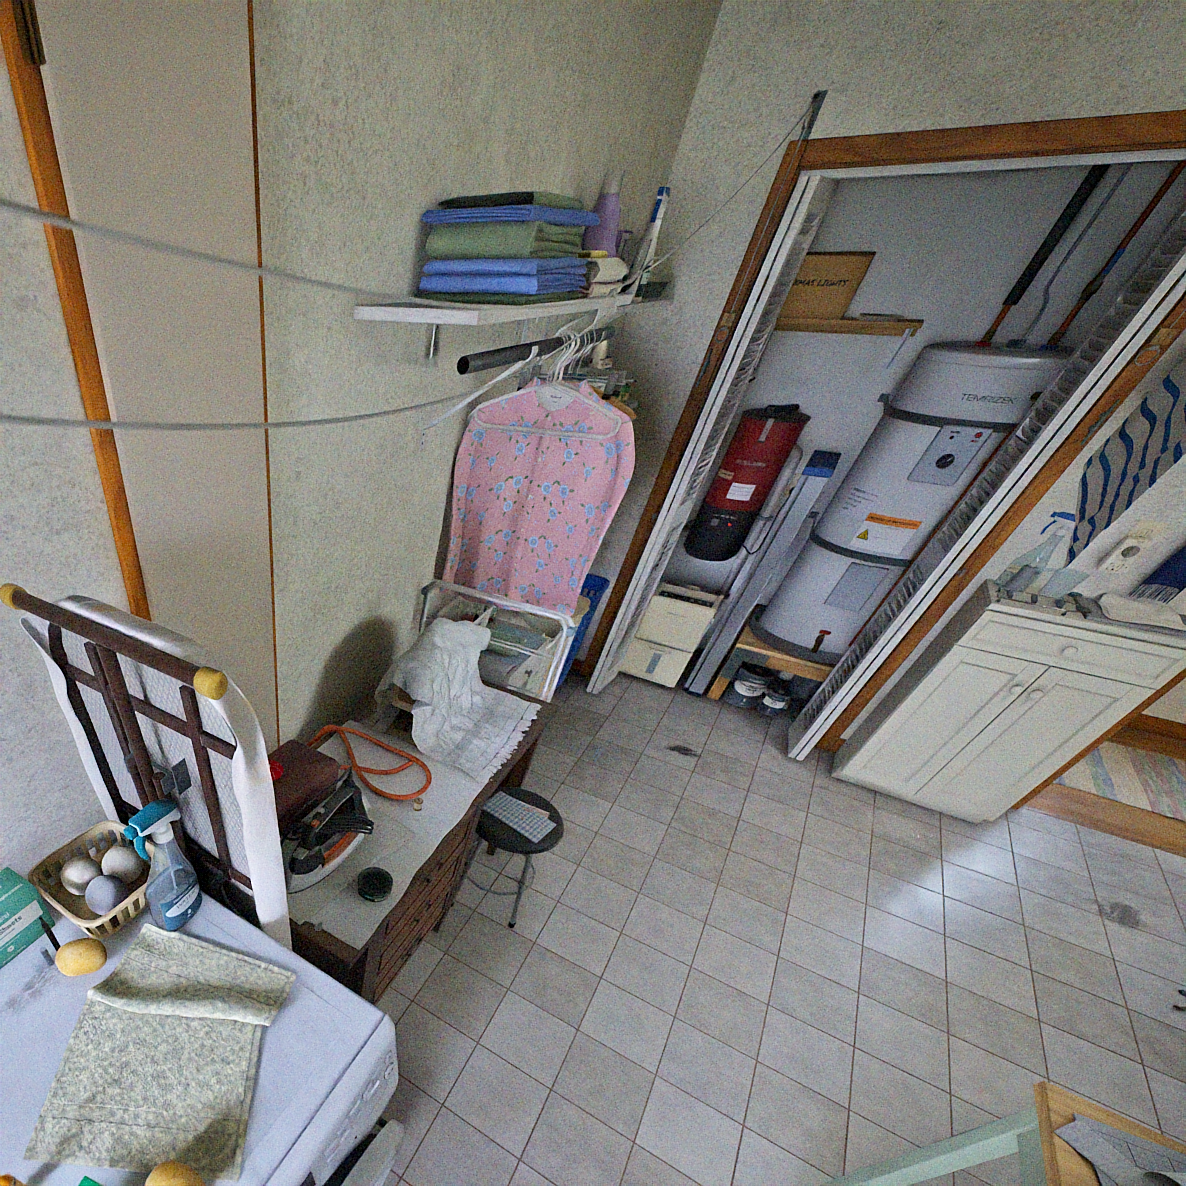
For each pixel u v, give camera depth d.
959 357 2.206
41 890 0.974
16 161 0.689
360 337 1.276
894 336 2.598
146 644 0.692
